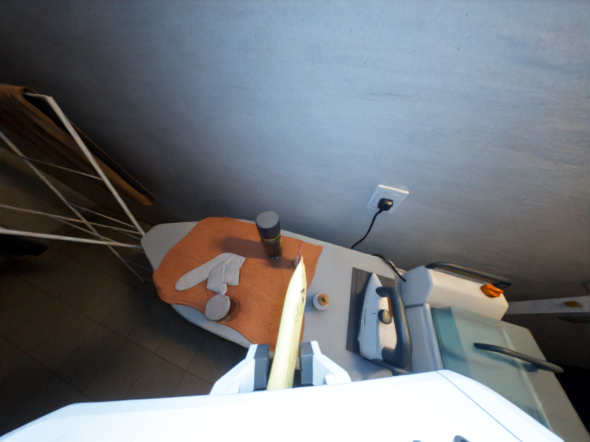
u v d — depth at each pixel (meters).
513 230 0.347
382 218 0.460
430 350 0.325
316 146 0.343
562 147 0.212
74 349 0.931
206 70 0.281
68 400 0.793
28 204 1.249
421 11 0.164
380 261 0.514
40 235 0.394
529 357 0.235
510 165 0.251
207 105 0.339
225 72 0.275
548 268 0.403
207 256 0.492
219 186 0.596
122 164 0.697
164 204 0.960
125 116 0.441
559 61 0.159
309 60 0.228
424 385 0.058
